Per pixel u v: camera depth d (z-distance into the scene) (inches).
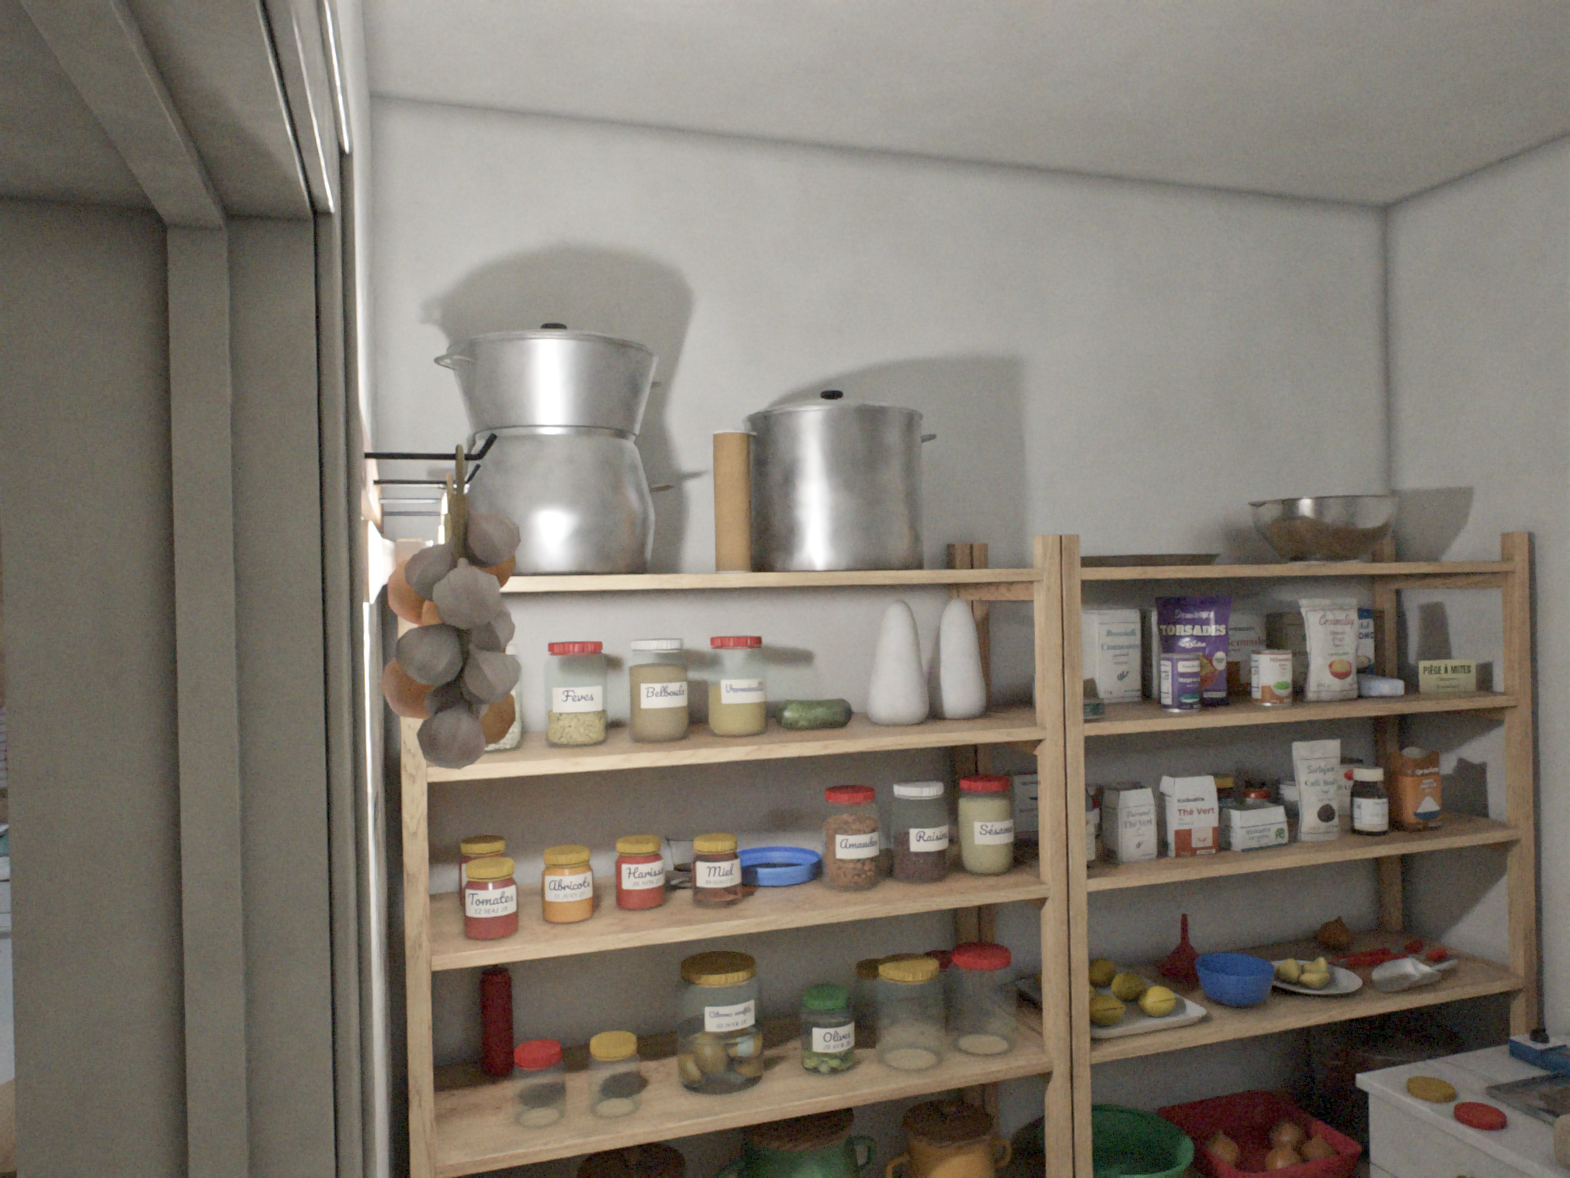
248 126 19.62
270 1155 24.29
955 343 93.71
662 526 85.88
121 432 23.44
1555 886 93.48
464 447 81.33
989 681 92.97
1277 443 104.04
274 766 24.34
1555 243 92.30
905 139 88.98
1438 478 103.23
